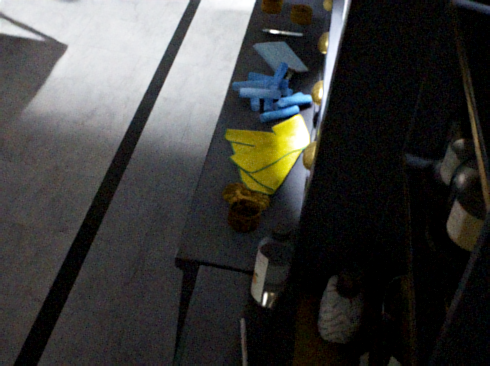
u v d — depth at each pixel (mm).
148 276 2599
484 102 899
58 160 3036
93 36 3870
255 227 1648
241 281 1526
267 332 1429
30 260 2587
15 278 2514
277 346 1406
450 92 1236
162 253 2696
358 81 1301
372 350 1422
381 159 1384
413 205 1196
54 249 2643
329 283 1416
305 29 2455
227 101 2052
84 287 2522
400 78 1288
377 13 1228
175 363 1346
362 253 1514
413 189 1230
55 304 2448
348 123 1350
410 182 1244
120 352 2332
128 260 2647
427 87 1236
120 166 3057
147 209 2872
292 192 1775
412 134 1289
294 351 1388
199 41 3973
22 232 2688
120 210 2847
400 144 1361
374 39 1254
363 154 1383
